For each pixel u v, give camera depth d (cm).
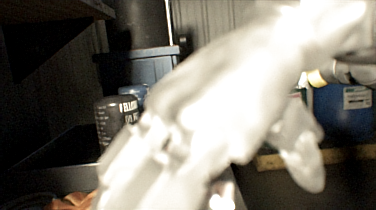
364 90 261.5
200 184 12.2
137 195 12.1
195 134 12.3
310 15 15.1
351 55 19.2
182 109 12.8
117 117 54.6
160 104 15.0
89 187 53.4
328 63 52.3
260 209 199.9
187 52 323.6
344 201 198.8
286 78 13.9
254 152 272.4
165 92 15.6
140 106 77.5
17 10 60.7
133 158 16.7
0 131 70.2
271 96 13.1
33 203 48.6
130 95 57.9
